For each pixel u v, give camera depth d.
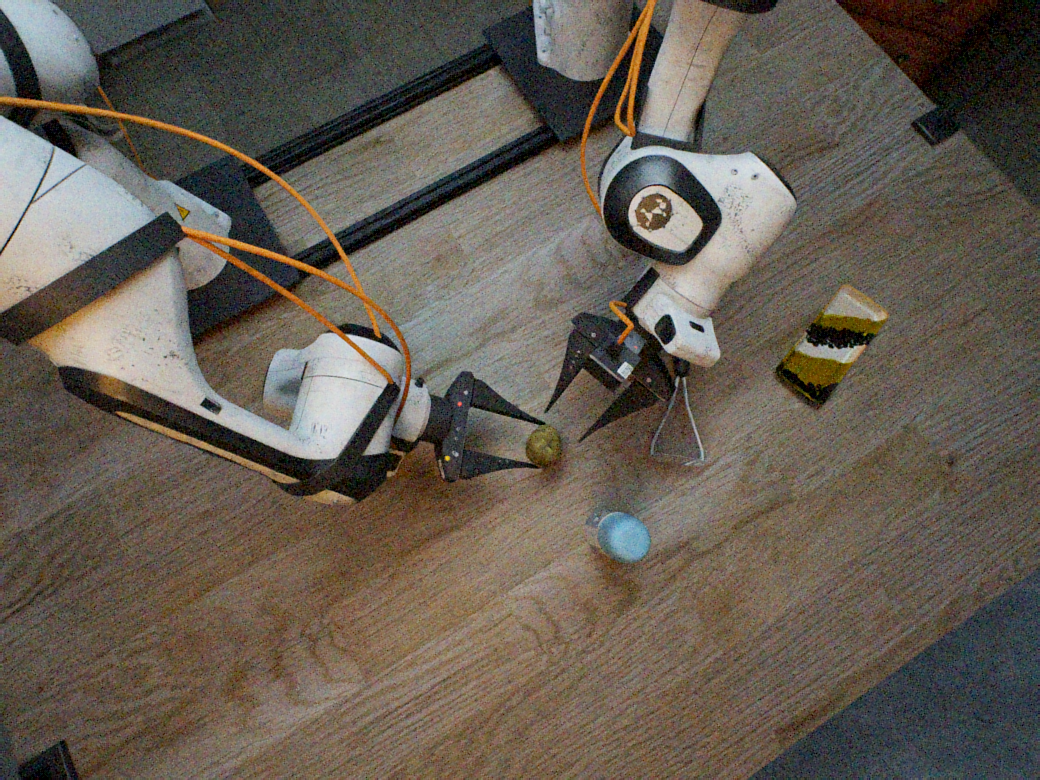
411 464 0.751
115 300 0.273
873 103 0.890
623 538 0.561
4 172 0.232
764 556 0.716
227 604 0.708
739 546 0.719
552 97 0.857
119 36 1.710
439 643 0.693
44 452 0.760
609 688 0.679
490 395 0.647
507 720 0.671
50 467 0.755
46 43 0.451
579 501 0.736
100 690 0.684
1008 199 0.844
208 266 0.766
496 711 0.673
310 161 0.874
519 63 0.873
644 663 0.685
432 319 0.804
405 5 1.899
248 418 0.351
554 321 0.801
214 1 1.866
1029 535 0.720
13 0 0.434
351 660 0.689
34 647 0.697
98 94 1.813
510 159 0.842
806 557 0.715
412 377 0.782
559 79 0.865
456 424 0.604
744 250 0.436
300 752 0.665
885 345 0.787
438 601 0.706
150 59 1.850
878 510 0.729
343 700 0.678
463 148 0.877
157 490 0.745
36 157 0.247
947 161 0.862
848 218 0.839
